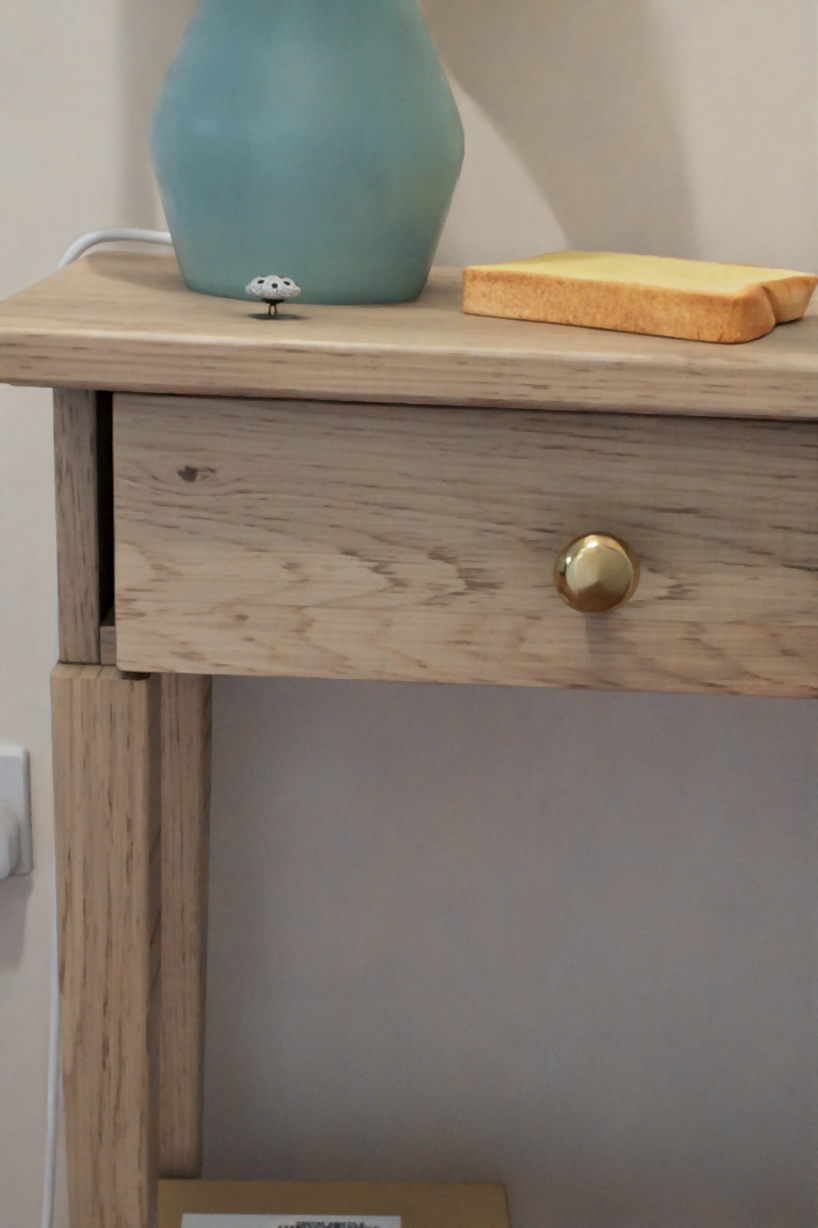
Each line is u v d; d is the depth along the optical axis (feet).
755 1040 3.495
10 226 2.951
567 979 3.446
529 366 2.000
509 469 2.114
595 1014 3.473
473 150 2.912
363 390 2.008
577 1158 3.588
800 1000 3.464
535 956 3.428
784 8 2.839
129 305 2.220
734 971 3.442
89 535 2.201
